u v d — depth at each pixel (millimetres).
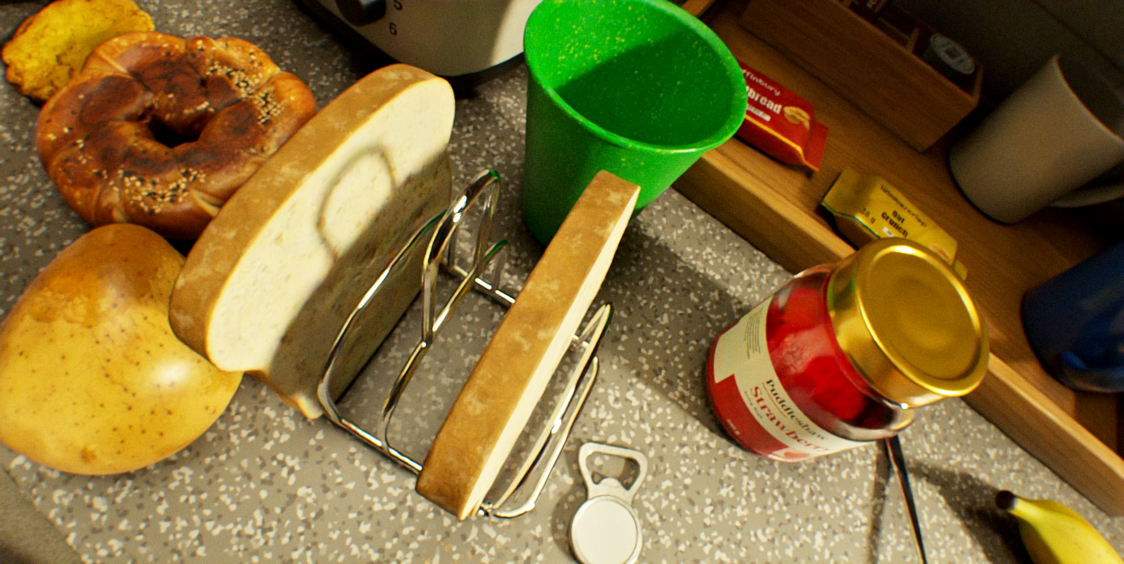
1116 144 270
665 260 276
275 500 184
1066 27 344
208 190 203
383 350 220
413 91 144
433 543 191
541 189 218
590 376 228
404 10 240
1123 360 258
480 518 199
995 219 348
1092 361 271
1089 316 268
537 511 205
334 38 294
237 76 223
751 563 214
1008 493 227
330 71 282
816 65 368
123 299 148
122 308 147
